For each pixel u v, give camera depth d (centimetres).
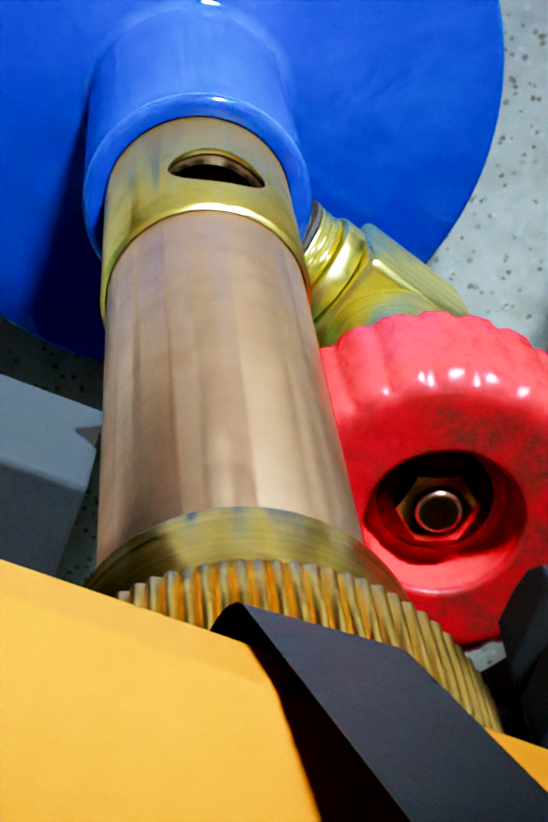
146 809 6.0
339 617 9.8
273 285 15.9
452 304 21.4
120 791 6.0
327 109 24.0
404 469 17.6
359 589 10.2
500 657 29.5
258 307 15.2
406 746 6.3
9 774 5.9
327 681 6.8
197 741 6.5
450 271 26.8
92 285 25.3
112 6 23.4
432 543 17.9
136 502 12.5
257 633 8.1
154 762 6.3
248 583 10.0
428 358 16.9
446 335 17.2
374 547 17.7
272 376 13.9
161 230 17.0
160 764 6.3
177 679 6.8
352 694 6.8
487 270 26.8
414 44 24.0
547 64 25.5
